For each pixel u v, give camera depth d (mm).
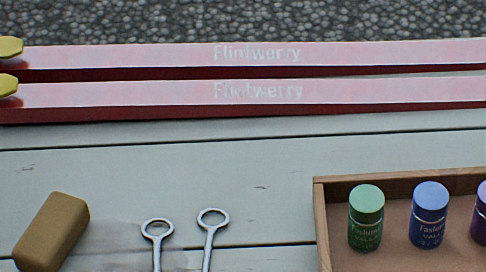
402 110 1277
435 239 1135
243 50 1315
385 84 1287
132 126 1272
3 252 1164
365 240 1129
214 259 1152
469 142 1246
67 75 1298
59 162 1240
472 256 1143
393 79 1293
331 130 1262
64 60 1299
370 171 1223
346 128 1263
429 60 1313
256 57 1308
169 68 1297
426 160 1231
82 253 1164
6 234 1178
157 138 1260
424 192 1104
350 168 1226
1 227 1184
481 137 1251
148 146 1252
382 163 1230
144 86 1274
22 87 1270
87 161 1240
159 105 1256
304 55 1313
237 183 1216
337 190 1171
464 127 1262
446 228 1166
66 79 1302
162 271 1144
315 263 1147
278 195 1204
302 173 1223
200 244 1165
